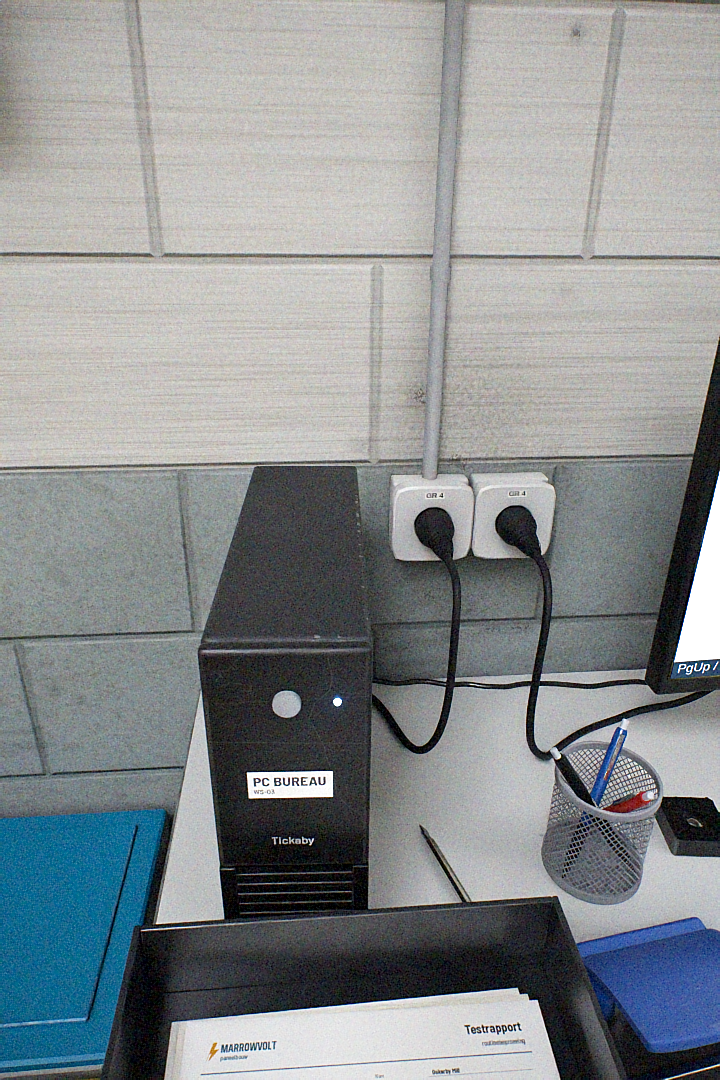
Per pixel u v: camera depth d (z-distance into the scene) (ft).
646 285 2.242
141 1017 1.329
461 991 1.423
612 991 1.439
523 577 2.658
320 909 1.522
